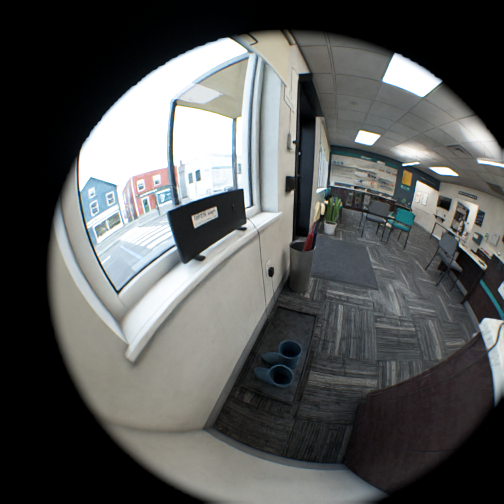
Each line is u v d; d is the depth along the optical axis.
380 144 2.491
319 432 0.428
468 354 0.101
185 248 0.356
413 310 1.120
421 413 0.139
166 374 0.237
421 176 3.210
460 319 0.861
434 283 1.478
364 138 2.483
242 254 0.614
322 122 1.559
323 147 2.172
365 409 0.450
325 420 0.492
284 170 0.810
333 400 0.597
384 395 0.384
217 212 0.453
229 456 0.179
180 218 0.307
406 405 0.226
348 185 4.843
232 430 0.403
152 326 0.205
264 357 0.780
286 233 1.192
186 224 0.336
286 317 1.115
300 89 0.490
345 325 1.056
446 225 3.032
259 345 0.898
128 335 0.157
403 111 0.600
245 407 0.547
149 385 0.162
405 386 0.295
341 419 0.484
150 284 0.296
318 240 2.321
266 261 0.903
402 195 4.158
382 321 1.059
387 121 1.138
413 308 1.142
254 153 0.627
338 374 0.739
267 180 0.773
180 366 0.302
